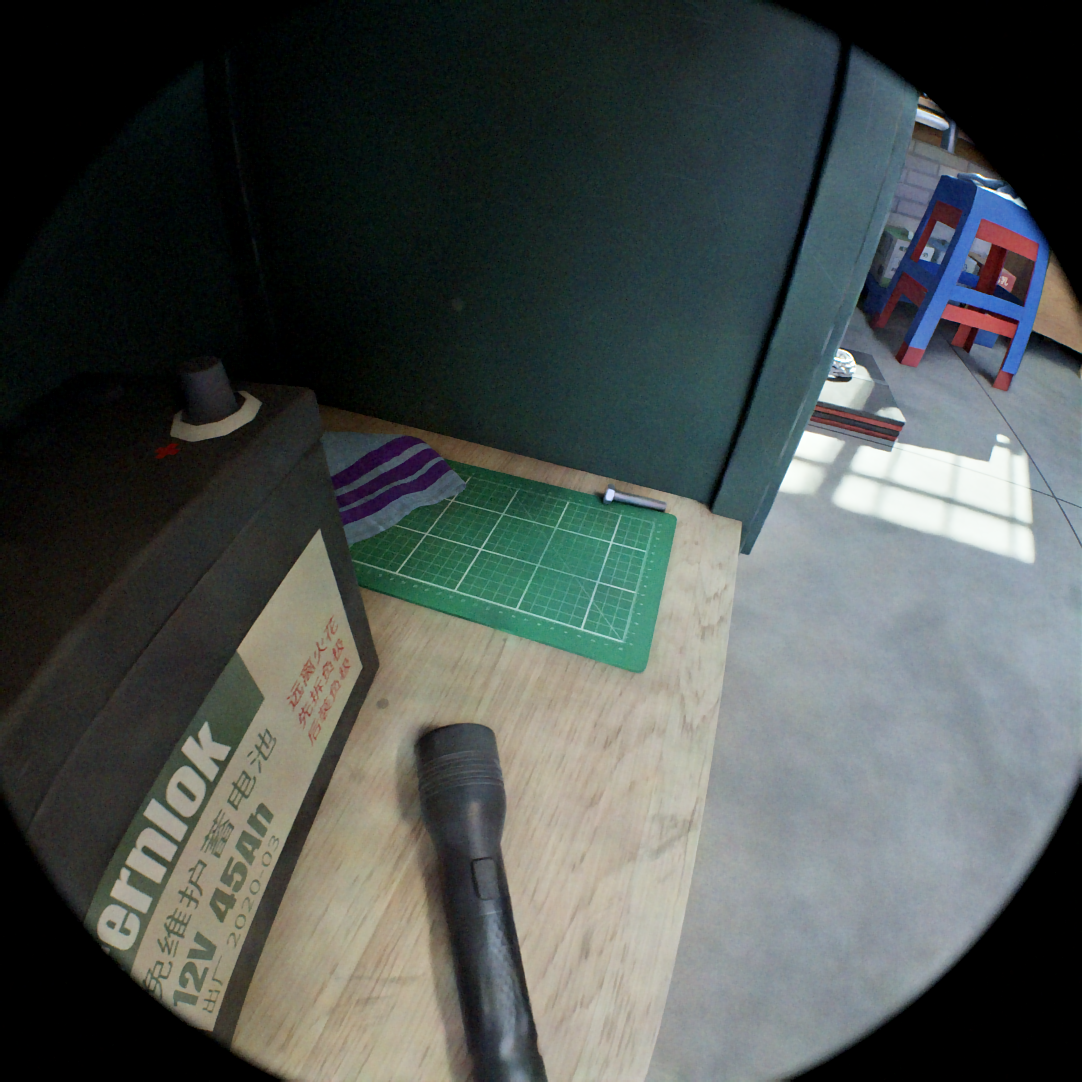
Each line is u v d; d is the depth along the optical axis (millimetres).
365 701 318
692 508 485
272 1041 185
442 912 236
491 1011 184
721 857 435
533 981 216
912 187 1858
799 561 731
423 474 482
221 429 175
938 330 1704
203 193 427
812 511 823
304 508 213
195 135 393
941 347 1554
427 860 253
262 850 207
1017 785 480
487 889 214
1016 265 1659
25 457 160
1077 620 668
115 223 360
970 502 880
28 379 337
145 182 369
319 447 219
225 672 173
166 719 145
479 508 461
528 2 290
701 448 460
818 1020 335
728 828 455
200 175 416
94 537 134
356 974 212
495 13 301
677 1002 351
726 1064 315
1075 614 677
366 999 205
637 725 317
